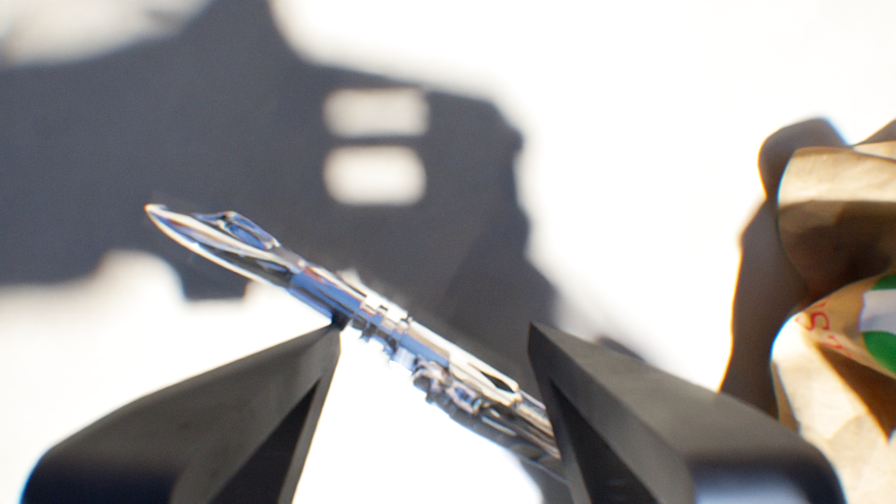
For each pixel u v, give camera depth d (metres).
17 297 0.167
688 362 0.182
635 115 0.174
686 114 0.175
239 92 0.167
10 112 0.163
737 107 0.176
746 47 0.175
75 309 0.169
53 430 0.171
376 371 0.176
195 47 0.165
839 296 0.157
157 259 0.169
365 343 0.140
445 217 0.173
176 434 0.075
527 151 0.173
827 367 0.167
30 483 0.067
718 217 0.179
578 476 0.110
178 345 0.171
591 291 0.178
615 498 0.104
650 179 0.176
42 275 0.167
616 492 0.105
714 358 0.182
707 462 0.069
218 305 0.171
